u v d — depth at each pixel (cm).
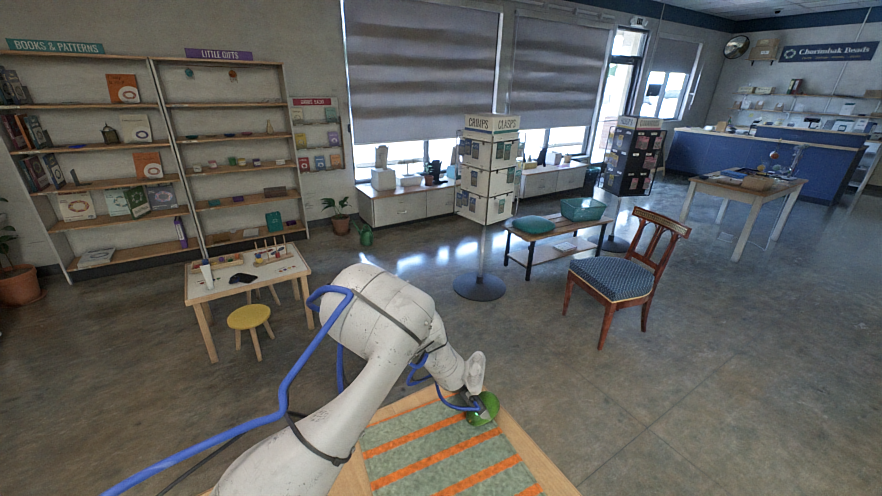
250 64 335.6
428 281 319.3
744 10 659.4
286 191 371.7
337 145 399.6
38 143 266.4
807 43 680.6
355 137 419.4
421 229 430.9
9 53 242.3
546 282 322.2
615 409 197.4
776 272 349.4
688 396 206.8
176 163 309.7
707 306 292.4
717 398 206.0
